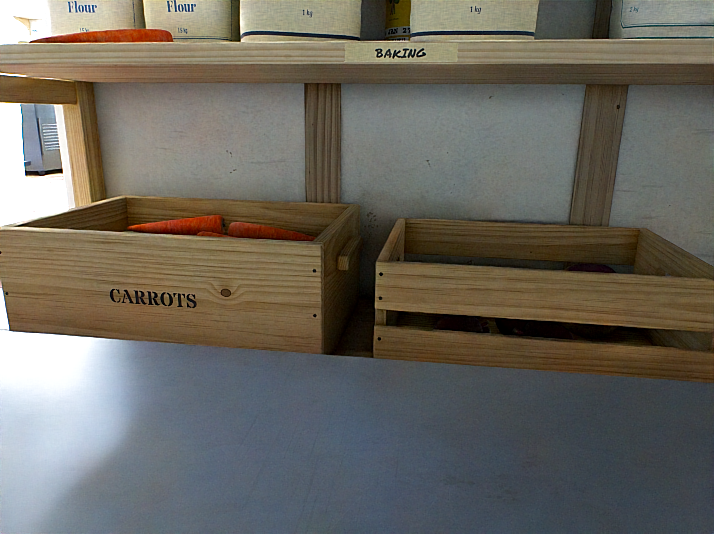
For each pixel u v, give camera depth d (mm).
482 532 273
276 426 364
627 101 810
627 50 493
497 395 407
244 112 901
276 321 637
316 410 384
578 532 274
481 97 839
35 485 303
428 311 618
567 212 866
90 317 679
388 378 432
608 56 496
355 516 283
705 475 319
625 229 816
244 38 589
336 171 899
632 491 305
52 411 378
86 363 451
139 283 654
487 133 852
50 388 410
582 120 821
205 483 307
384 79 750
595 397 406
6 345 483
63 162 975
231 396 401
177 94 910
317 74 670
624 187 843
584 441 351
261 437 351
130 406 386
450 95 845
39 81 803
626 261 828
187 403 391
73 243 654
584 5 785
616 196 848
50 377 426
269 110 894
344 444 345
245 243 617
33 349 476
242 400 396
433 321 817
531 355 612
